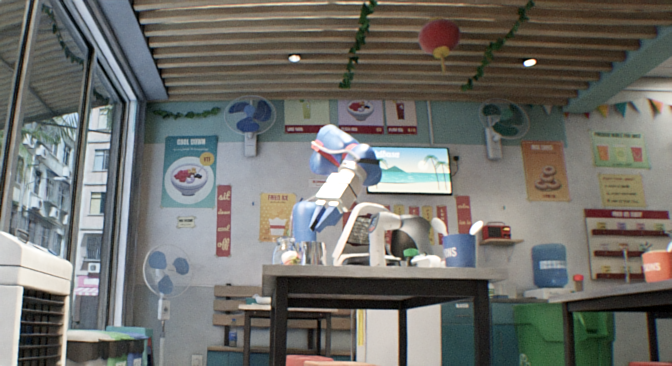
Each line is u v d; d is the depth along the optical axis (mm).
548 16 2672
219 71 3771
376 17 3012
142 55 3535
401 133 4011
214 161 4241
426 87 3778
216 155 4248
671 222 3483
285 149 4158
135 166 4114
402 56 3396
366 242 1427
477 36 3029
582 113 3759
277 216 4061
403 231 1443
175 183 4261
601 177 3652
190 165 4270
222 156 4239
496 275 1056
